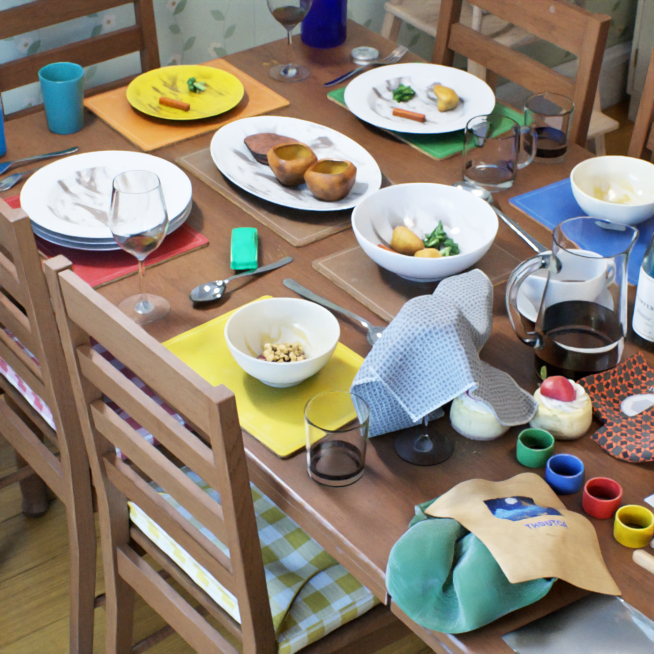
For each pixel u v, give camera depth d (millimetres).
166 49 3445
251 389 2119
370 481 1981
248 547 1968
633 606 1812
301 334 2175
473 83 2801
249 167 2585
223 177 2570
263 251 2405
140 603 2856
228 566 2057
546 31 2764
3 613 2832
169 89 2805
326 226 2453
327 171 2528
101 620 2821
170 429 1973
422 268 2257
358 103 2737
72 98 2653
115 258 2372
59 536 2995
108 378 2064
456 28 2935
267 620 2063
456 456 2022
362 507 1942
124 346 1964
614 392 2118
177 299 2298
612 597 1822
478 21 3389
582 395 2046
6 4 3157
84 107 2772
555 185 2564
